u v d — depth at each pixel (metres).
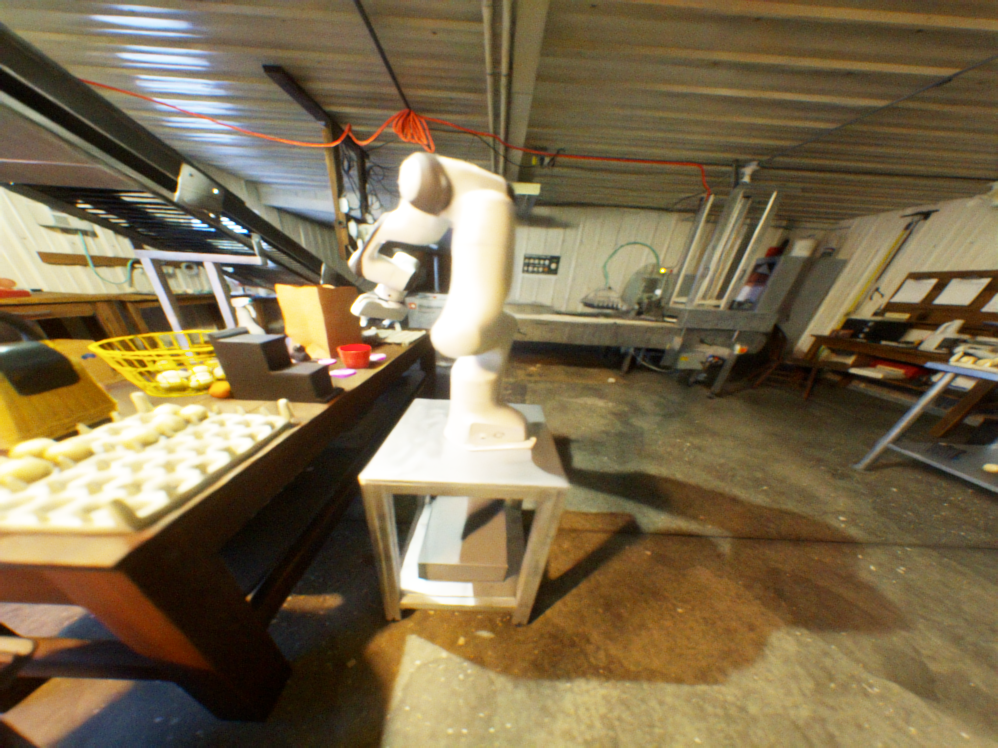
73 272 2.040
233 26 1.204
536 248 3.762
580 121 1.778
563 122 1.798
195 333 2.912
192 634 0.427
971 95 1.375
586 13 1.078
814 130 1.728
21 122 0.552
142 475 0.438
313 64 1.398
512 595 0.777
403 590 0.773
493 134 1.870
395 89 1.542
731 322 2.410
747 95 1.446
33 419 0.510
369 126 1.946
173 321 1.233
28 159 0.651
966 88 1.332
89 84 1.662
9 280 1.666
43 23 1.247
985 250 2.472
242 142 2.306
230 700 0.545
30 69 0.552
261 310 3.220
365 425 1.099
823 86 1.373
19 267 1.808
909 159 2.000
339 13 1.115
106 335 2.242
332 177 1.948
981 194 2.517
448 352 0.495
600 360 3.884
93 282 2.145
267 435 0.565
